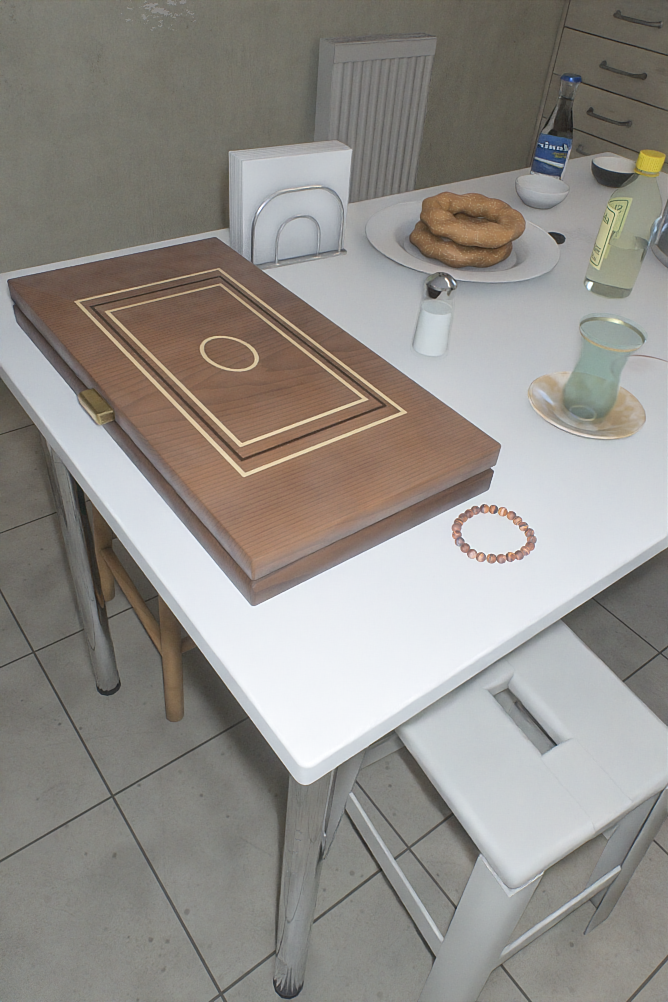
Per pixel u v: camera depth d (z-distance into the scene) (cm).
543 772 78.0
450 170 265.6
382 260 97.3
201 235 98.5
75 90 177.0
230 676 48.8
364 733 46.3
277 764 123.4
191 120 198.2
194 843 112.8
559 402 74.7
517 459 67.9
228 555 53.1
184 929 104.0
